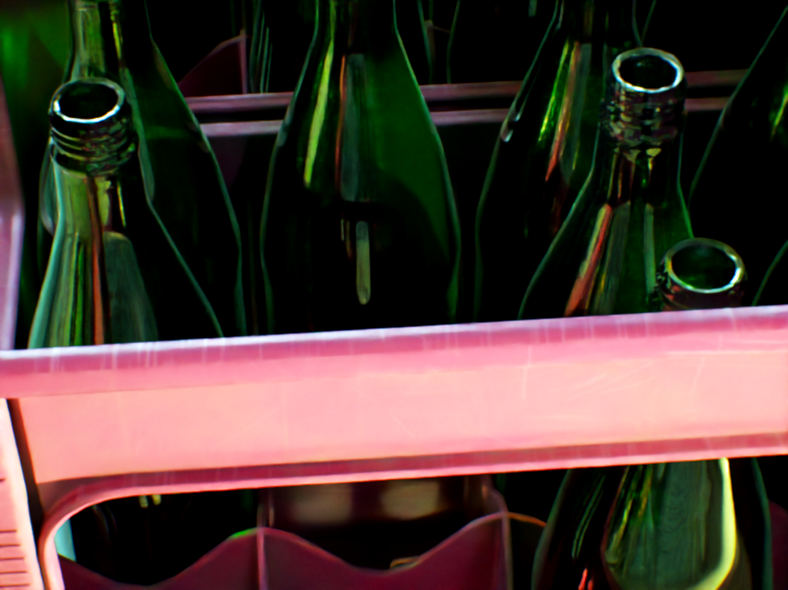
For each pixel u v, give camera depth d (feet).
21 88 2.492
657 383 1.700
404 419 1.707
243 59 3.012
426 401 1.692
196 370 1.600
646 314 1.640
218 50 3.039
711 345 1.629
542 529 2.358
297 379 1.617
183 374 1.601
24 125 2.526
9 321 2.399
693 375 1.697
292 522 2.808
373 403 1.688
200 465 1.731
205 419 1.685
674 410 1.730
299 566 2.372
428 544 2.845
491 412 1.710
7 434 1.650
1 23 2.392
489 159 2.734
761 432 1.763
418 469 1.733
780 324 1.630
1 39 2.398
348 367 1.611
